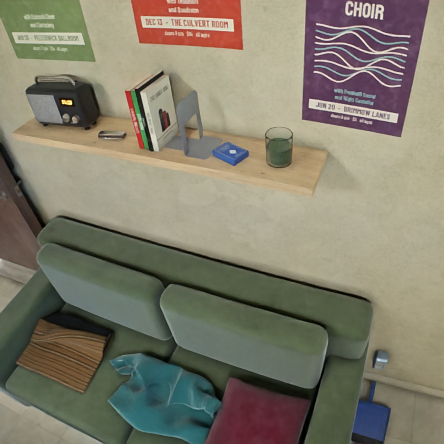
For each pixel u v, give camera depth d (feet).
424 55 2.767
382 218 4.037
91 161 4.991
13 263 7.449
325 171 3.866
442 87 2.888
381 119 3.266
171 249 5.561
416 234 4.028
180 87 3.717
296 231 4.614
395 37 2.746
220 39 3.223
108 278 4.924
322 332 4.375
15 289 8.037
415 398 6.353
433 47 2.701
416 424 6.011
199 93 3.698
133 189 5.101
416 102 3.053
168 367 5.216
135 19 3.319
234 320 4.487
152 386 4.991
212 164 3.511
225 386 5.141
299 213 4.392
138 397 4.759
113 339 5.638
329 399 4.514
